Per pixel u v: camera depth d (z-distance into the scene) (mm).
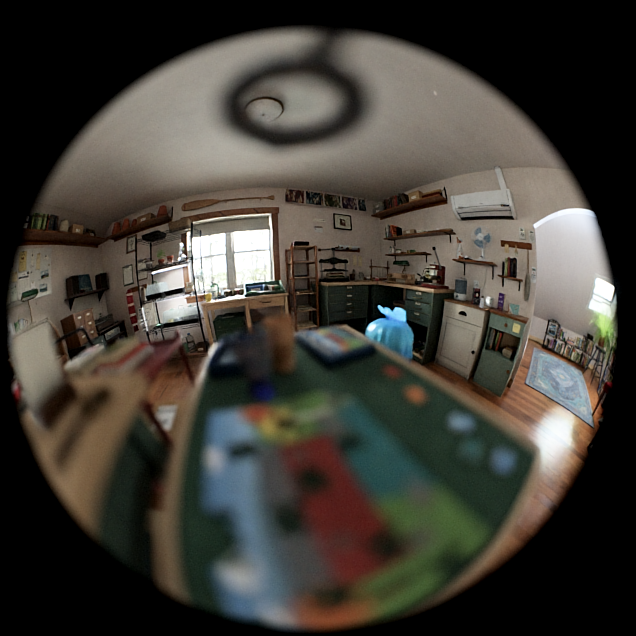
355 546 91
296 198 2236
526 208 500
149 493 132
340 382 448
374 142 1008
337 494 171
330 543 99
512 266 877
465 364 1415
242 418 320
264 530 115
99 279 1302
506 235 886
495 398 1015
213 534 94
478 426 220
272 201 2179
